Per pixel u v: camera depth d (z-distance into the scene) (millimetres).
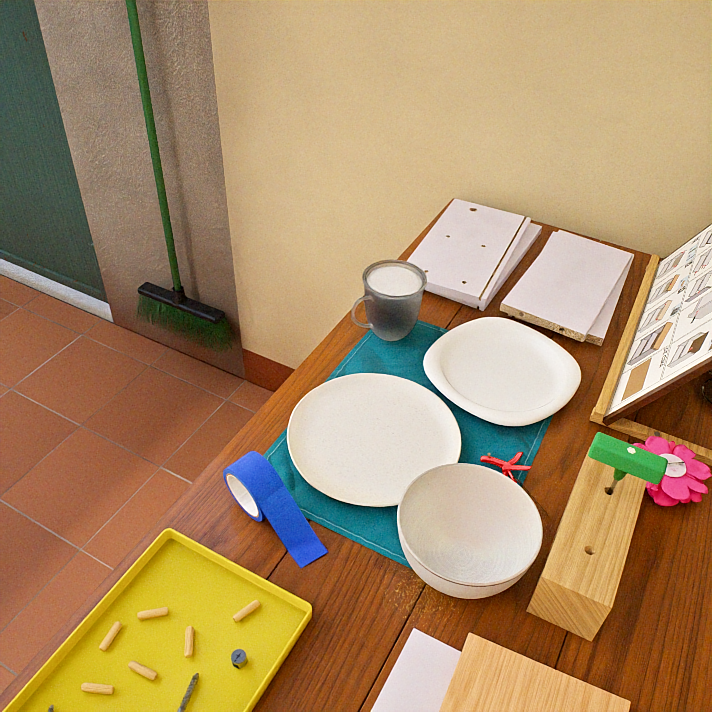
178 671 630
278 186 1568
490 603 696
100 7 1509
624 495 719
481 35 1144
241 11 1342
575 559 659
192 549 729
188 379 2081
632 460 673
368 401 898
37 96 1864
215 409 1990
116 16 1502
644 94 1072
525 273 1101
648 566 733
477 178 1309
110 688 607
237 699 613
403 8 1182
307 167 1495
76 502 1725
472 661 631
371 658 649
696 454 844
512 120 1207
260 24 1339
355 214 1507
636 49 1039
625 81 1075
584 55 1082
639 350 944
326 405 890
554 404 883
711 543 756
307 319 1789
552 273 1103
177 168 1695
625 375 920
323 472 807
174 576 705
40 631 1463
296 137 1461
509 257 1138
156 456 1849
